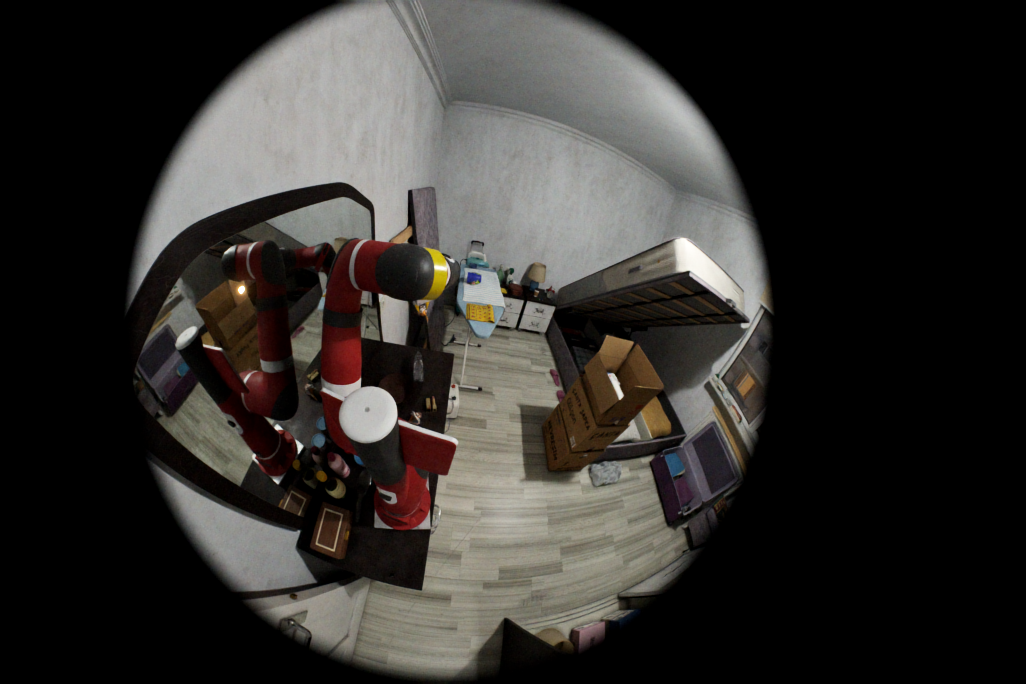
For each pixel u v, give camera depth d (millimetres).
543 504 1246
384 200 958
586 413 1184
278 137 267
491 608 683
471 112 1704
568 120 1388
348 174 594
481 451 1589
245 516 259
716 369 1117
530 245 2553
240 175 220
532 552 972
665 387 1888
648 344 2343
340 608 393
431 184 1964
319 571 509
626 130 1012
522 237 2510
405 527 549
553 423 1587
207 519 151
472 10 336
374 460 270
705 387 1238
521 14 308
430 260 378
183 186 114
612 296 1510
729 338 972
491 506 1248
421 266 360
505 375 2259
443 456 315
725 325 1035
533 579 818
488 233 2545
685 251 745
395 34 419
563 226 2331
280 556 329
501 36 501
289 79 201
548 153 1852
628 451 1363
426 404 959
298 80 224
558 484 1364
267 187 299
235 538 203
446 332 2717
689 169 858
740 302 702
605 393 1025
